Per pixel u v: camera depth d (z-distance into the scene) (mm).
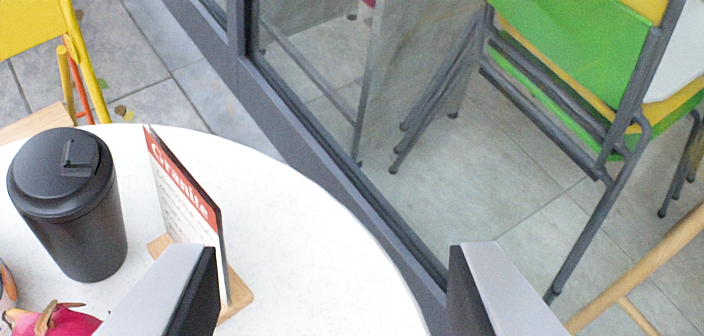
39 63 1717
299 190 623
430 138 1681
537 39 1017
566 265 1218
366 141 1529
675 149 1759
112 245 508
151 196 600
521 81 1204
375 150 1592
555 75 1213
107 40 1800
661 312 1408
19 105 1610
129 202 593
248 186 619
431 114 1436
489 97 1804
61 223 441
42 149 453
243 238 582
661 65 1022
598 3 840
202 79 1734
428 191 1569
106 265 520
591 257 1491
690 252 1527
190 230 485
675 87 992
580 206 1589
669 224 1579
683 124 1832
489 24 1176
